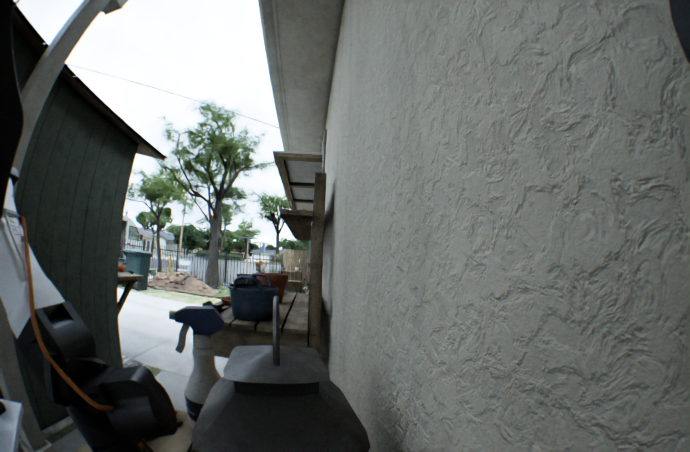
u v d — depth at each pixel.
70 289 0.813
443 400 0.118
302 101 2.304
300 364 0.172
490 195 0.107
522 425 0.057
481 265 0.110
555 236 0.067
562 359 0.052
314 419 0.142
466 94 0.125
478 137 0.116
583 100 0.051
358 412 0.325
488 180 0.109
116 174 1.282
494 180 0.104
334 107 1.333
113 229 1.277
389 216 0.269
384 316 0.258
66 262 0.810
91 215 1.047
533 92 0.075
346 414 0.159
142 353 1.712
